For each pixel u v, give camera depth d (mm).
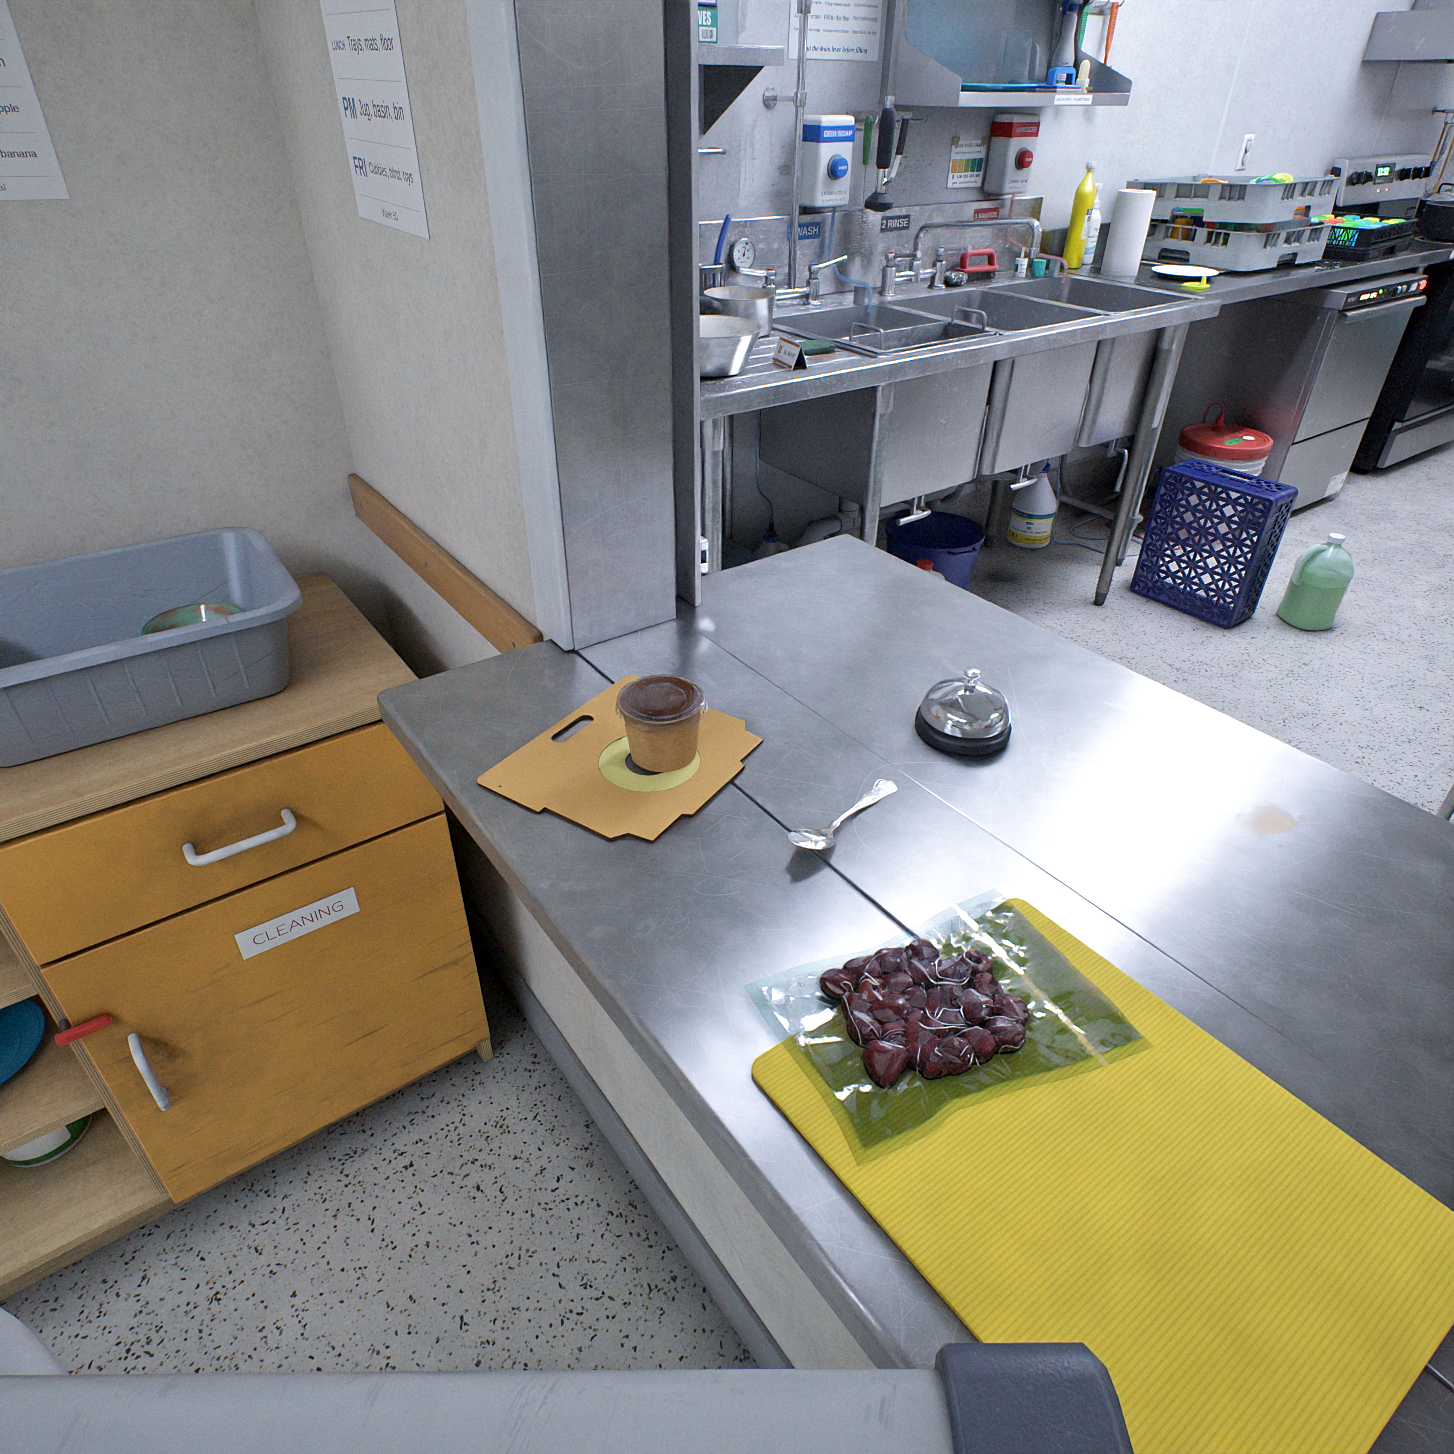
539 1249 1369
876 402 2082
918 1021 576
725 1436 89
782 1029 588
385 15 862
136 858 1076
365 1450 90
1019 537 3462
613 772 802
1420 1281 465
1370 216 3571
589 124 747
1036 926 658
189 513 1351
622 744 837
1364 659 2822
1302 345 3308
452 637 1332
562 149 744
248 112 1183
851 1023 575
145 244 1183
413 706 888
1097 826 754
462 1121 1536
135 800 1056
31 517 1243
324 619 1355
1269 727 2515
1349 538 3586
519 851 722
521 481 923
